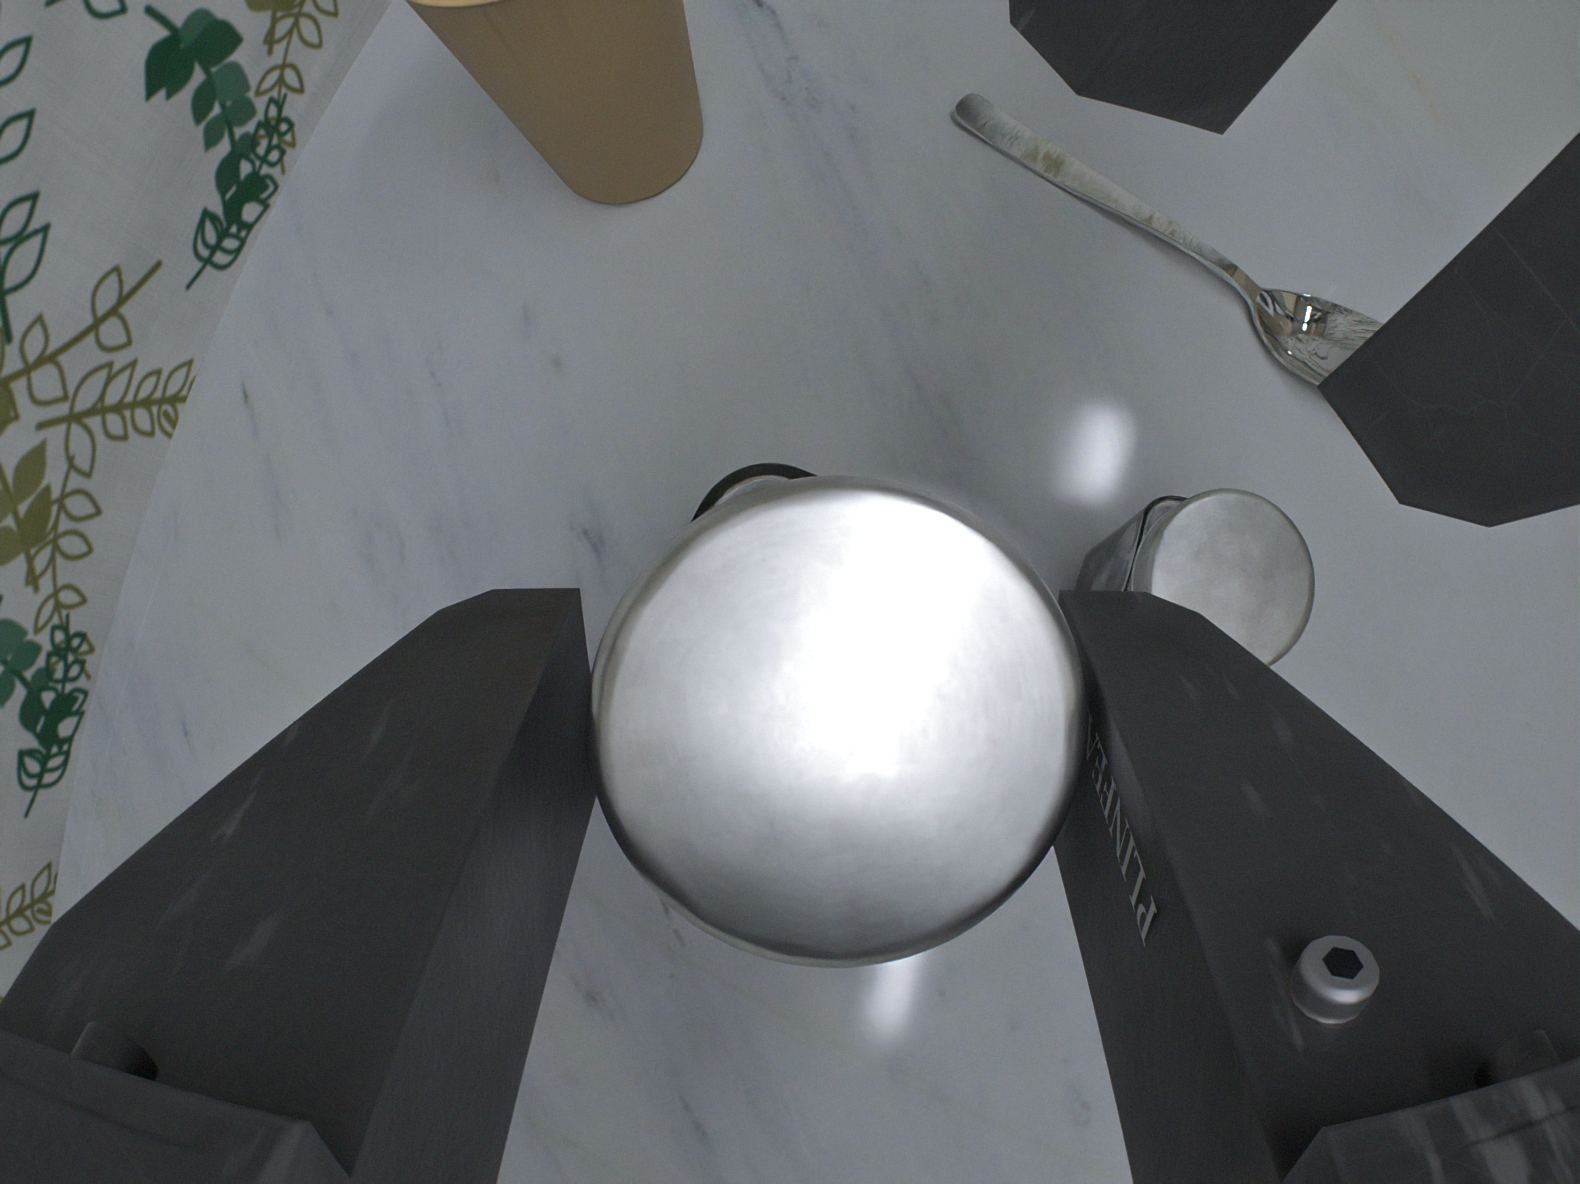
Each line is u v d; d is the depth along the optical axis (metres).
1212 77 0.076
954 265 0.358
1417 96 0.354
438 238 0.378
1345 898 0.063
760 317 0.360
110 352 0.322
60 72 0.239
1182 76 0.074
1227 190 0.354
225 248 0.369
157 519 0.372
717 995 0.328
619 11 0.249
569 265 0.370
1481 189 0.346
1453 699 0.319
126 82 0.272
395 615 0.356
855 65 0.374
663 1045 0.326
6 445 0.279
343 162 0.389
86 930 0.057
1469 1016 0.051
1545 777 0.310
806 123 0.371
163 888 0.062
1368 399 0.058
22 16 0.210
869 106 0.370
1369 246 0.346
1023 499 0.344
